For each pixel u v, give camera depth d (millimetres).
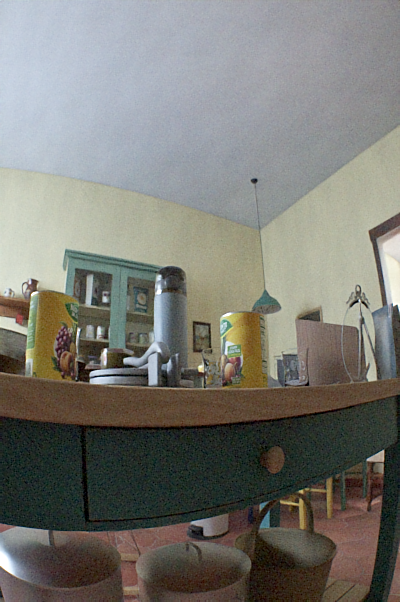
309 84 2185
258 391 395
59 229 3083
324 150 2944
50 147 2750
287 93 2320
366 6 1269
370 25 1425
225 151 3077
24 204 2911
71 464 308
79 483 307
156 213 3740
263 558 923
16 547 427
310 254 3609
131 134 2787
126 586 1226
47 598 351
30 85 1968
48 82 2007
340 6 1372
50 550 459
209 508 380
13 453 275
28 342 361
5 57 1582
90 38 1724
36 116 2320
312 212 3602
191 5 1575
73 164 3063
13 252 2770
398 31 1337
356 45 1668
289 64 2025
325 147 2899
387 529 628
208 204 3970
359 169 2912
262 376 460
